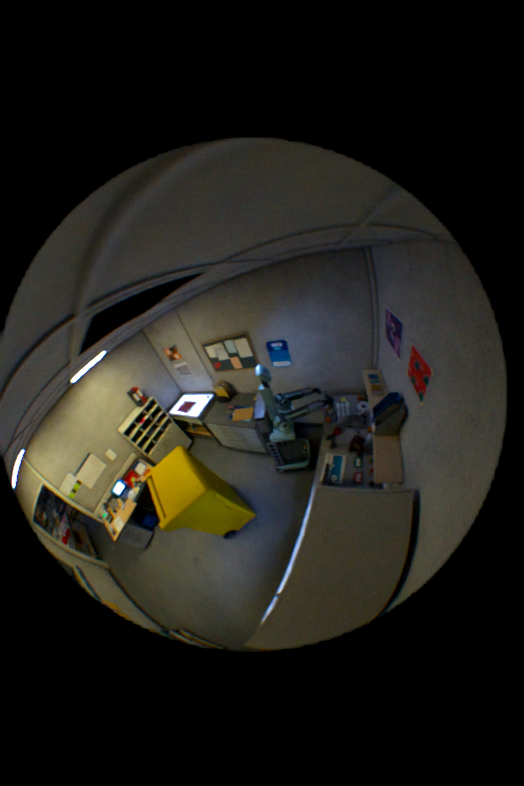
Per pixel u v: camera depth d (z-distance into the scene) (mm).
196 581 1363
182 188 70
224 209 151
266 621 260
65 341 262
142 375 2977
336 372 2076
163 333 2768
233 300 1920
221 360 2708
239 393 3135
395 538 385
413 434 712
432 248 193
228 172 62
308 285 1485
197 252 327
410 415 782
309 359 2117
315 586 375
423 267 335
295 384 2498
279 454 2157
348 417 1808
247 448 2942
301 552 541
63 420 1549
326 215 234
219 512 1552
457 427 294
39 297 57
